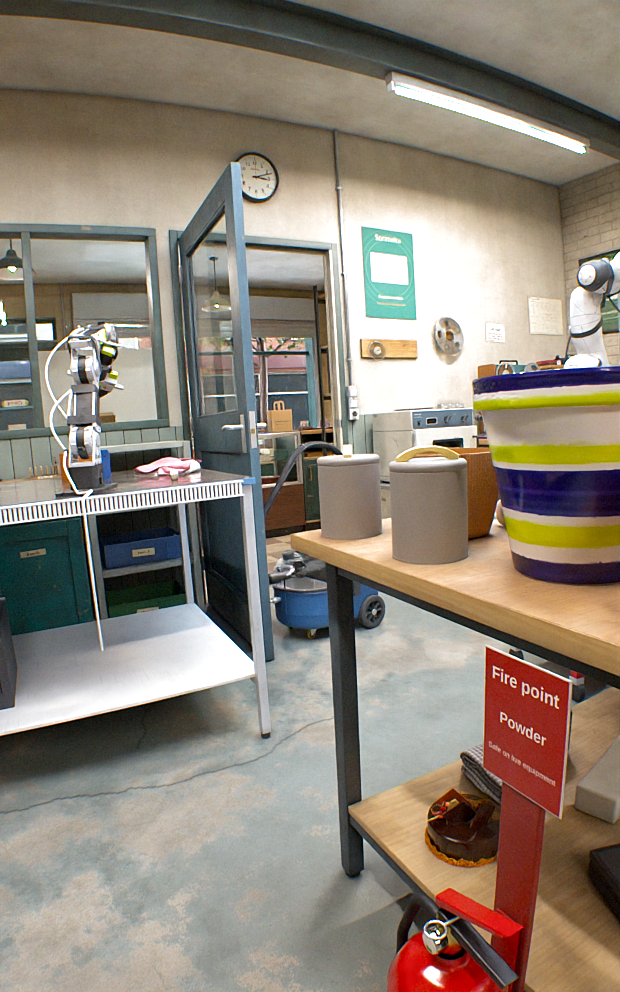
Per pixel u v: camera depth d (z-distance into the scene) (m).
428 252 3.807
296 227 3.349
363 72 2.451
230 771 1.652
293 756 1.715
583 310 1.887
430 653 2.416
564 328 4.503
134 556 2.721
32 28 2.107
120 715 2.026
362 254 3.574
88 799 1.529
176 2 1.990
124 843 1.345
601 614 0.575
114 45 2.338
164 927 1.079
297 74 2.737
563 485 0.647
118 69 2.538
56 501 1.440
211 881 1.212
